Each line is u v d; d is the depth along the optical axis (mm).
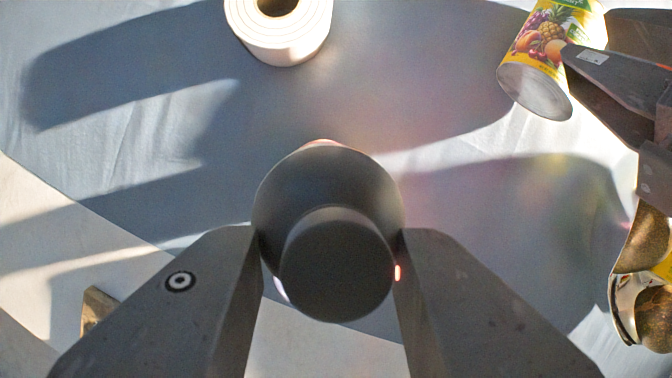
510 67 236
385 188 100
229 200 277
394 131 278
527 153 289
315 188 92
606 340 339
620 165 237
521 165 291
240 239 91
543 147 290
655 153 78
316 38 219
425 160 283
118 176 266
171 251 280
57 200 265
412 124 278
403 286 92
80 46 244
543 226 302
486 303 69
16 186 258
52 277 275
